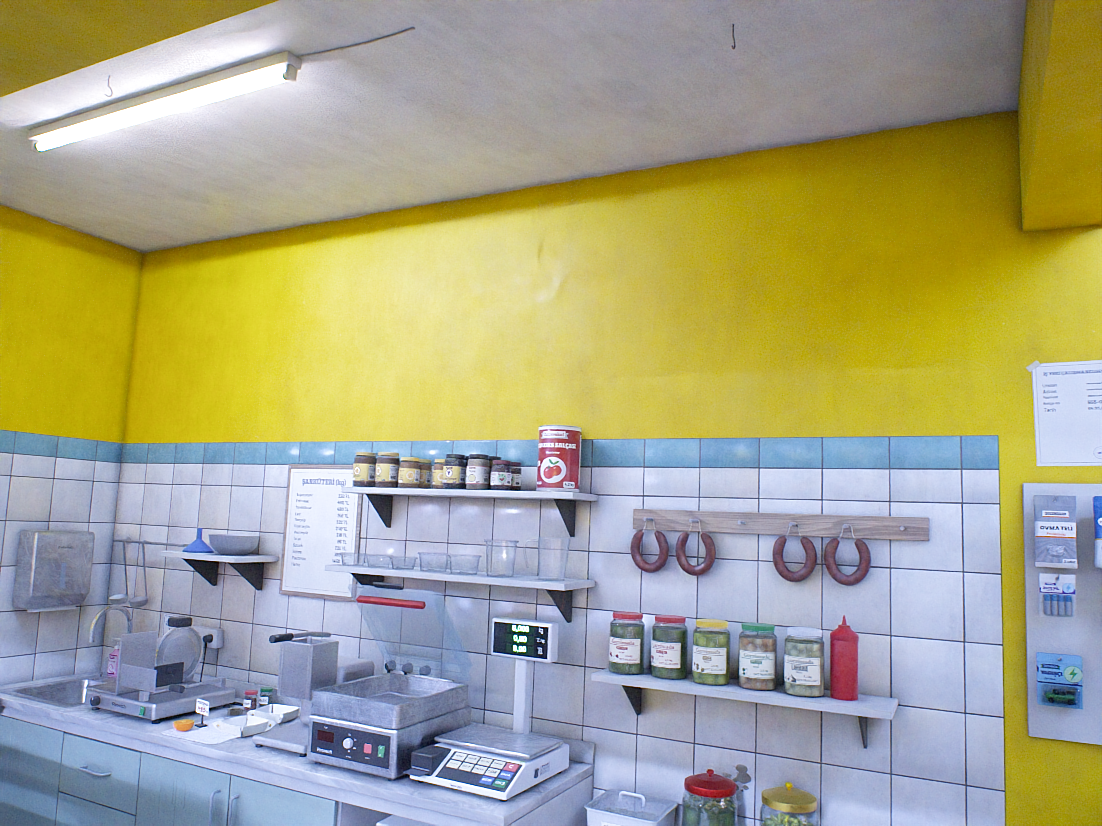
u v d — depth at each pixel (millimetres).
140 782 2997
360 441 3497
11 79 1786
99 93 2647
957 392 2489
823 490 2627
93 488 4046
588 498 2899
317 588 3487
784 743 2582
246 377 3853
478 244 3354
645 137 2819
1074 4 1395
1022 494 2377
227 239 4034
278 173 3241
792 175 2804
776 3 2062
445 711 2806
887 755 2446
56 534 3746
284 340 3773
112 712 3256
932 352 2535
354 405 3538
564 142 2881
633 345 2989
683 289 2930
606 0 2080
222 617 3727
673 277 2953
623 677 2631
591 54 2327
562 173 3141
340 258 3682
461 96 2591
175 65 2463
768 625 2548
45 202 3642
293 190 3409
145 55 2413
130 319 4248
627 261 3043
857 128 2690
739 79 2425
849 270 2679
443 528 3253
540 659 2793
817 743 2538
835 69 2349
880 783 2445
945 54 2248
